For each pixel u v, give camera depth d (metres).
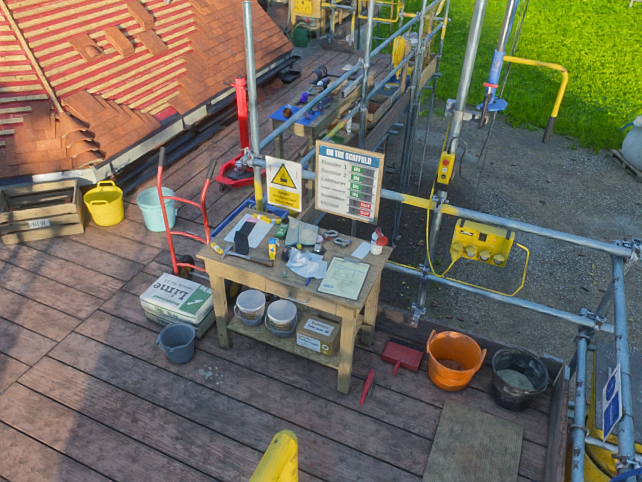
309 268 2.718
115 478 2.619
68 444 2.764
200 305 3.300
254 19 7.000
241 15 6.841
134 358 3.249
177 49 5.863
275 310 3.077
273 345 3.092
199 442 2.791
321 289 2.625
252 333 3.148
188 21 6.142
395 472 2.677
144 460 2.701
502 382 2.868
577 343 2.732
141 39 5.475
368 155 2.706
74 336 3.387
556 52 17.212
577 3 23.490
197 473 2.650
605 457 2.501
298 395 3.050
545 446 2.819
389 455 2.753
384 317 3.405
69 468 2.656
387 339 3.423
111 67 5.114
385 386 3.116
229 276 2.850
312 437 2.830
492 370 2.974
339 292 2.609
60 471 2.642
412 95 6.746
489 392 3.097
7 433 2.808
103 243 4.202
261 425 2.884
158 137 5.197
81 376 3.127
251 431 2.852
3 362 3.199
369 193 2.833
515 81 14.806
